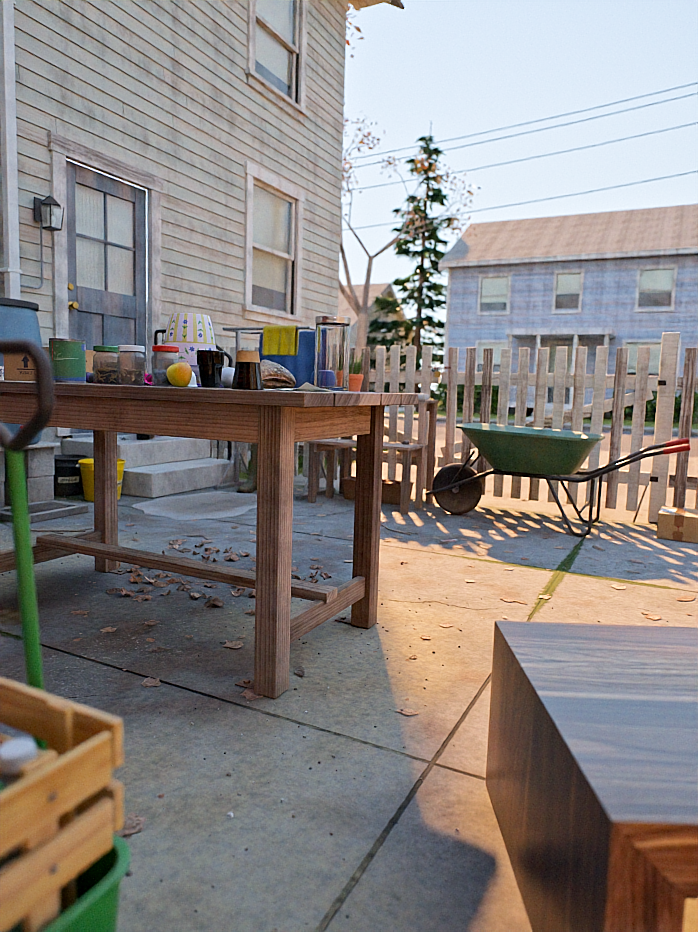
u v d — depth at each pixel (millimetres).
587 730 892
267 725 1556
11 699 726
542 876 941
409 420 4845
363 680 1811
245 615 2290
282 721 1577
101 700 1652
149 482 4488
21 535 752
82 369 2016
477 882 1080
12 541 3213
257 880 1070
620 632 1264
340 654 1982
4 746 627
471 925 993
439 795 1309
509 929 988
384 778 1360
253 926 979
